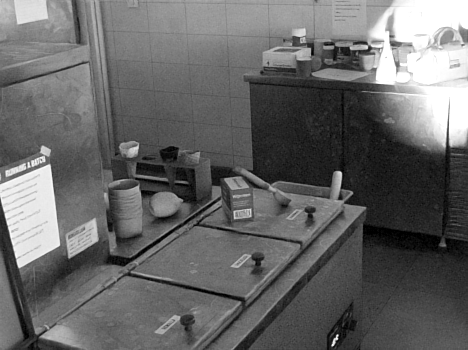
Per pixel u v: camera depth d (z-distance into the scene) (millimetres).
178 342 1464
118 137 5394
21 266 1600
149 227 2094
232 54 4737
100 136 5339
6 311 1421
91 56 5147
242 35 4661
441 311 3314
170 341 1469
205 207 2234
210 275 1731
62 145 1672
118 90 5258
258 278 1707
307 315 1864
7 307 1423
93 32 5074
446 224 3738
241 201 2017
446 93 3507
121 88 5240
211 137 5013
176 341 1468
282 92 3933
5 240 1409
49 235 1668
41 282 1663
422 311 3321
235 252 1843
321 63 3983
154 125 5206
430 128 3618
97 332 1513
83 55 1695
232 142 4947
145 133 5266
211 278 1717
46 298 1684
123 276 1786
